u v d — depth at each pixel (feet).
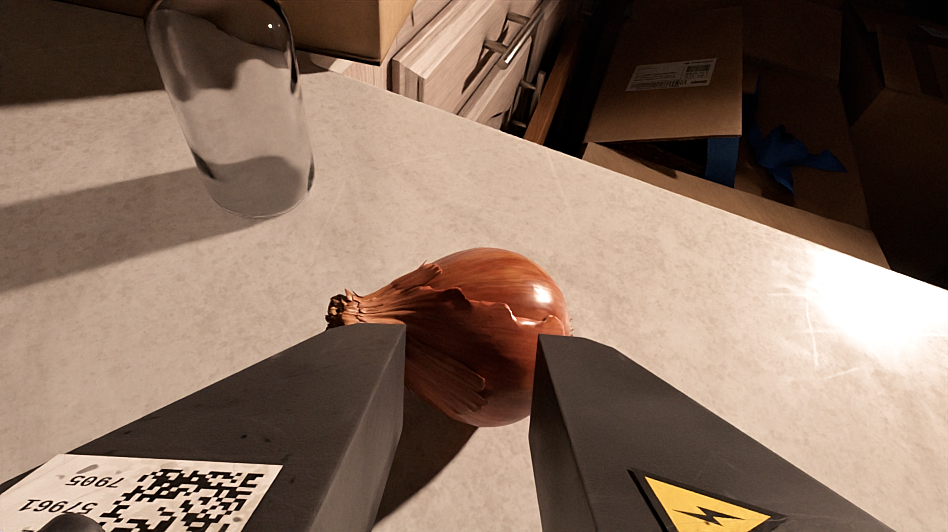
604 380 0.289
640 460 0.213
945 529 0.497
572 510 0.209
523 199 0.702
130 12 0.838
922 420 0.569
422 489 0.458
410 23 1.370
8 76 0.720
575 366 0.305
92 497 0.170
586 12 3.877
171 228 0.596
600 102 3.241
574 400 0.262
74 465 0.186
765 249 0.704
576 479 0.206
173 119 0.710
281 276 0.576
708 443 0.230
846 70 4.346
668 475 0.204
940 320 0.665
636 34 3.772
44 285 0.531
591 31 5.323
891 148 4.081
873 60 4.045
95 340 0.503
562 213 0.695
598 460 0.210
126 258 0.564
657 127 2.872
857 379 0.591
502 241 0.650
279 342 0.527
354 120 0.759
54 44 0.777
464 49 1.656
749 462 0.218
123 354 0.498
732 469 0.212
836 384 0.583
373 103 0.789
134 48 0.796
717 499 0.190
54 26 0.804
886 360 0.614
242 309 0.544
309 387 0.257
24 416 0.452
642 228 0.698
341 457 0.201
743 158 3.179
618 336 0.585
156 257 0.570
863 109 3.957
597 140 2.960
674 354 0.580
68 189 0.612
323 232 0.622
